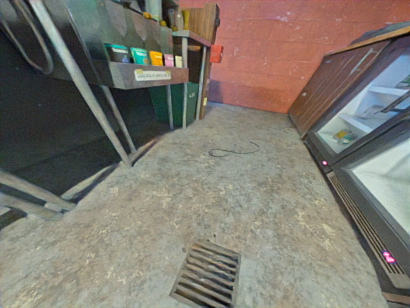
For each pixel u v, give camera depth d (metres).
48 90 0.636
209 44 0.953
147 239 0.450
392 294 0.369
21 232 0.434
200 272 0.392
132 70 0.480
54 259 0.385
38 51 0.483
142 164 0.772
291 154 1.032
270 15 1.416
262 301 0.353
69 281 0.351
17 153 0.626
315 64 1.587
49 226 0.456
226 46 1.722
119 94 0.977
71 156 0.773
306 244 0.484
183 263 0.405
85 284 0.349
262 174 0.795
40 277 0.352
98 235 0.447
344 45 1.410
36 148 0.680
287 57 1.619
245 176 0.766
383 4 1.170
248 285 0.376
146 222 0.497
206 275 0.424
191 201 0.592
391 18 1.208
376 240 0.463
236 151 0.993
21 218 0.469
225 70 1.928
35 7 0.265
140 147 0.920
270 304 0.349
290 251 0.459
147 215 0.520
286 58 1.628
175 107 1.133
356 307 0.359
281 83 1.833
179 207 0.562
